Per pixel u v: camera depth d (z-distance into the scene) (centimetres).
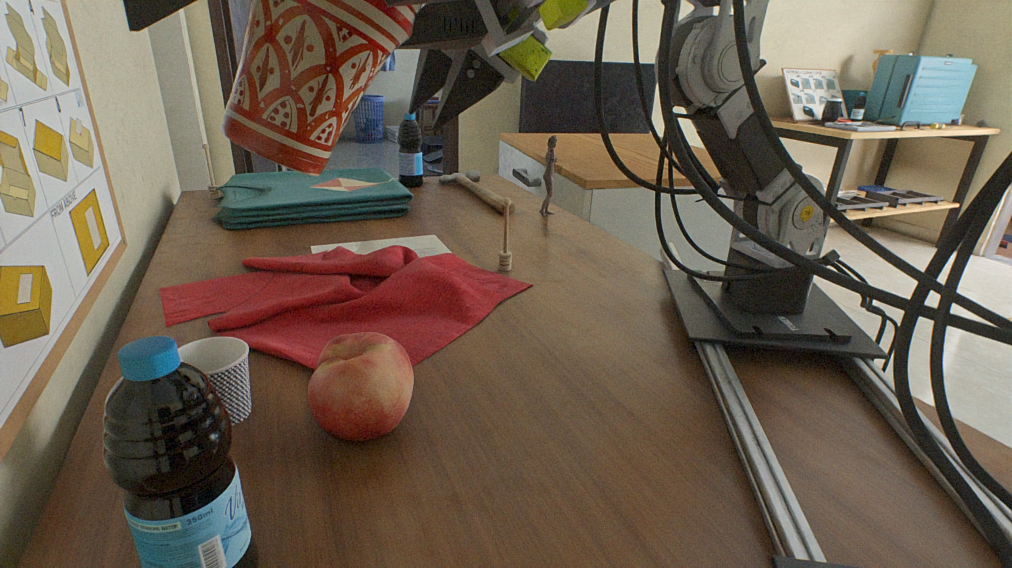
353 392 40.6
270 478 40.8
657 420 49.2
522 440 45.9
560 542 36.5
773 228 58.9
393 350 44.6
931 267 25.5
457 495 40.0
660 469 43.3
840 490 42.0
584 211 129.2
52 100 52.2
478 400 50.9
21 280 40.9
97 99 71.6
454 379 54.0
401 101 671.4
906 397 26.5
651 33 269.5
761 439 44.1
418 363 56.5
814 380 56.4
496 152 260.6
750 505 40.2
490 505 39.2
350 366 41.6
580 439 46.3
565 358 58.6
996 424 175.5
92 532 35.8
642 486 41.5
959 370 206.2
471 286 70.4
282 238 91.0
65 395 48.9
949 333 234.8
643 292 75.8
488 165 261.5
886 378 53.4
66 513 37.1
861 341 59.1
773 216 58.2
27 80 47.0
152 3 97.7
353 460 42.9
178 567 28.3
